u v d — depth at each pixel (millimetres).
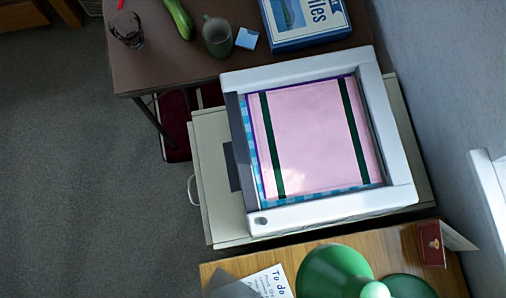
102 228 1809
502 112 777
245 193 907
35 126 1930
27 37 2045
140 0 1275
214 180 1121
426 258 997
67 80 1985
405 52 1135
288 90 987
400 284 1002
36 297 1743
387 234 1050
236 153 929
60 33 2047
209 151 1142
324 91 984
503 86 760
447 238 984
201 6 1267
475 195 926
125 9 1268
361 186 929
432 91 1027
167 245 1786
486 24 774
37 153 1898
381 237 1048
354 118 966
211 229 1089
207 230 1118
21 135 1920
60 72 1996
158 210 1824
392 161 909
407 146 1136
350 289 611
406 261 1033
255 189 909
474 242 971
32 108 1952
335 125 963
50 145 1906
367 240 1047
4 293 1750
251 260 1039
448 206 1063
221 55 1194
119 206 1831
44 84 1981
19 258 1784
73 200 1842
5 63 2012
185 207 1825
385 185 931
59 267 1772
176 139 1895
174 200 1834
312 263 675
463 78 883
